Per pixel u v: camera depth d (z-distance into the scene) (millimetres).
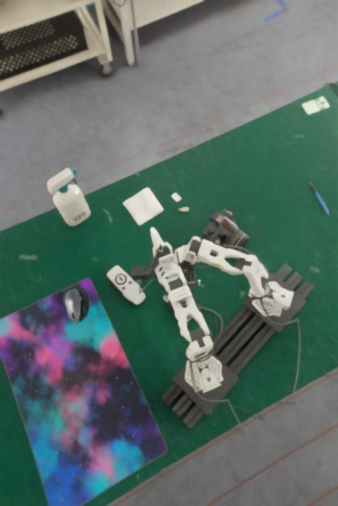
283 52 2650
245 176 1392
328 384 1902
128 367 1159
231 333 1164
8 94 2536
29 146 2398
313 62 2617
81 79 2581
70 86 2561
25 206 2253
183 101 2516
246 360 1137
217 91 2542
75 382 1145
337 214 1336
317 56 2633
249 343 1178
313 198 1359
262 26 2731
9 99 2523
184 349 1178
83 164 2352
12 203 2260
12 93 2539
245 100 2515
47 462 1075
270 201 1356
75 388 1139
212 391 1102
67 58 2379
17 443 1094
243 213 1340
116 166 2347
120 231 1318
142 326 1203
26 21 2044
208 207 1349
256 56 2641
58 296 1237
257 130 1462
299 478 1767
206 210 1345
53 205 2255
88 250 1294
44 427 1104
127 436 1094
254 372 1154
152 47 2675
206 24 2744
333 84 1531
